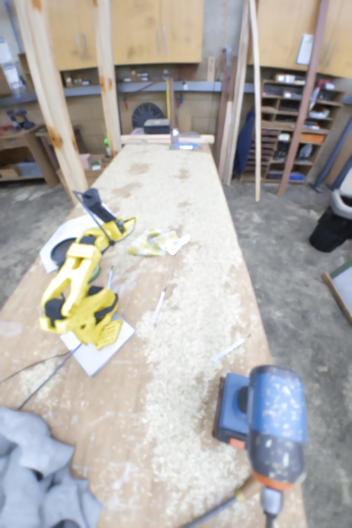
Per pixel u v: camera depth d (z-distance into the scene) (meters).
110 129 1.333
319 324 1.321
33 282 0.563
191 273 0.585
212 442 0.314
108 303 0.398
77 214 0.824
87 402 0.354
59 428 0.321
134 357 0.419
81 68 1.886
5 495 0.214
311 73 1.700
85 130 2.622
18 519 0.177
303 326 1.314
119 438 0.316
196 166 1.207
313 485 0.727
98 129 2.617
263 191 2.750
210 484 0.271
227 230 0.742
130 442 0.313
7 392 0.355
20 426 0.288
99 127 2.596
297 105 2.083
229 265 0.613
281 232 2.070
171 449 0.305
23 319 0.476
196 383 0.383
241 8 1.591
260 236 2.019
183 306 0.510
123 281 0.569
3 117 2.396
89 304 0.319
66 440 0.308
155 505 0.250
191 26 1.573
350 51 1.590
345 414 0.931
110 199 0.914
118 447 0.306
